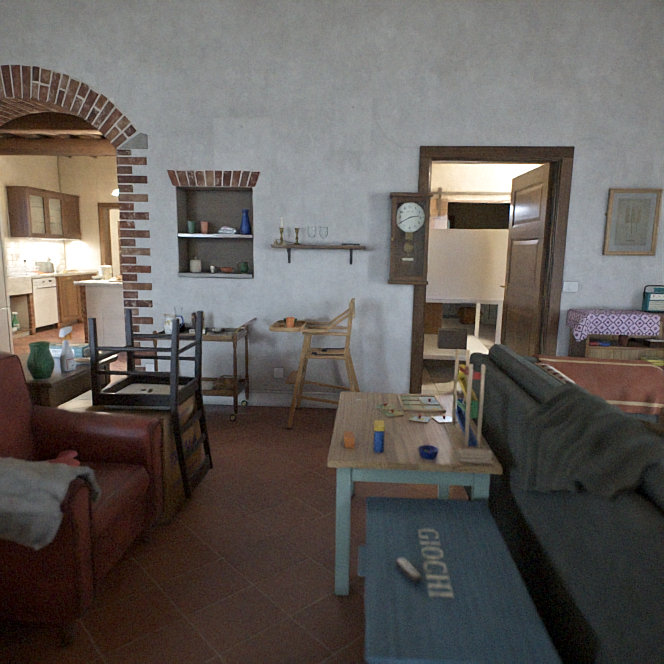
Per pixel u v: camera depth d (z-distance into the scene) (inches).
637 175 165.27
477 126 165.75
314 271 176.23
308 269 176.24
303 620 78.25
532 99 163.52
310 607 81.10
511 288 206.81
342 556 82.97
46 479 66.67
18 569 69.37
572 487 56.96
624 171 165.30
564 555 61.63
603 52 160.22
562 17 159.35
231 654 71.55
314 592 84.65
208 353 183.09
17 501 65.17
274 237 175.20
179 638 74.30
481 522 71.16
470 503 76.47
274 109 168.61
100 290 271.22
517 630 51.01
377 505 75.33
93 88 170.93
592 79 161.60
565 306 173.11
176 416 103.50
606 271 170.52
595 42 159.91
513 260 205.56
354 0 162.04
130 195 175.64
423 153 167.43
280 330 158.46
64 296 351.08
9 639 73.76
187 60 167.82
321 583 86.96
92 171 380.30
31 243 352.60
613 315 157.80
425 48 163.01
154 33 167.12
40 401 101.03
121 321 273.23
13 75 171.66
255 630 76.04
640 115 162.43
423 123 166.57
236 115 169.62
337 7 162.65
